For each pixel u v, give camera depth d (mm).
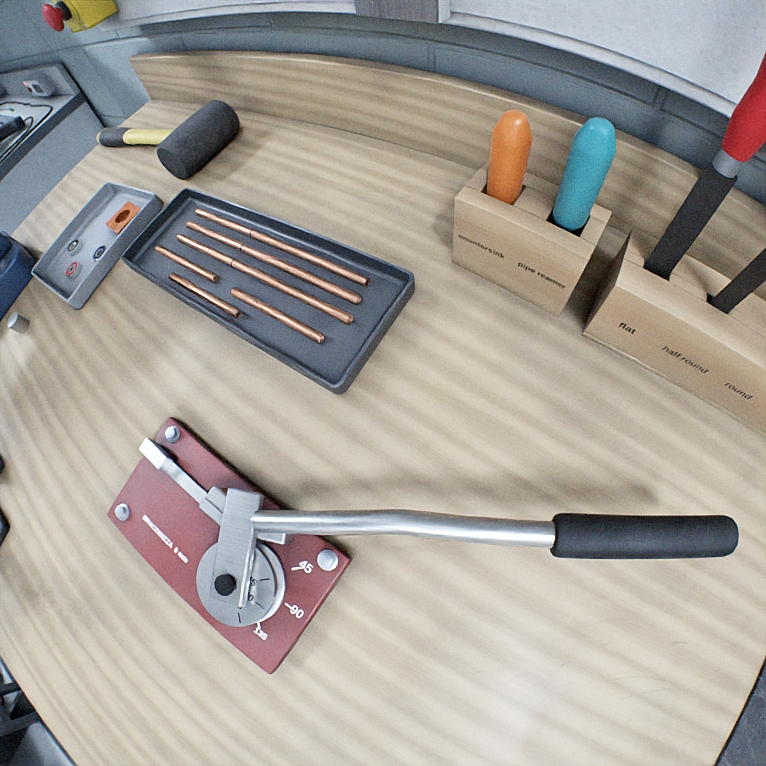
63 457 288
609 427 258
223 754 192
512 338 291
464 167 366
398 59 311
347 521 202
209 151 395
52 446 294
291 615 221
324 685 212
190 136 367
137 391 305
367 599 232
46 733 778
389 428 274
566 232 233
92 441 291
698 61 148
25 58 628
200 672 217
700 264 223
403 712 201
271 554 233
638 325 238
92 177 456
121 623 232
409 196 355
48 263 380
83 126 711
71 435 296
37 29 491
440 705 201
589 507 240
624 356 275
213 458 264
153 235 369
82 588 243
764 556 206
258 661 210
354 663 216
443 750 188
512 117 194
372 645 220
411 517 195
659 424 254
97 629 230
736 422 246
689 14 129
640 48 163
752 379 204
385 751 191
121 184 396
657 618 205
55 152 685
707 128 208
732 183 147
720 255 266
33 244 418
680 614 203
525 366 281
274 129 428
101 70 547
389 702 205
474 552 238
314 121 417
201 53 392
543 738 184
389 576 237
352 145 396
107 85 590
